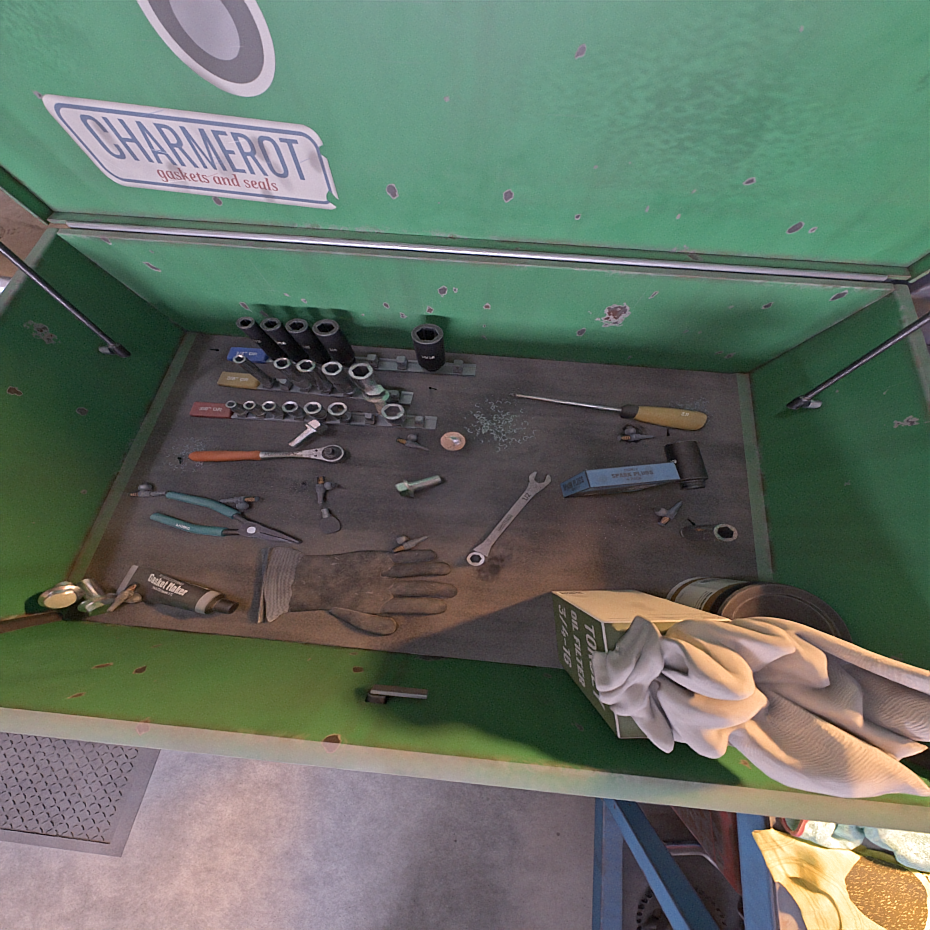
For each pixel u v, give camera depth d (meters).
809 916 0.377
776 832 0.401
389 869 1.065
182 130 0.267
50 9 0.210
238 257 0.350
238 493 0.429
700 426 0.429
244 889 1.051
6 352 0.319
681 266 0.325
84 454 0.396
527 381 0.478
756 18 0.190
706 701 0.187
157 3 0.204
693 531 0.383
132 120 0.264
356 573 0.390
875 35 0.192
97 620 0.384
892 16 0.185
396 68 0.222
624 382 0.477
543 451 0.446
